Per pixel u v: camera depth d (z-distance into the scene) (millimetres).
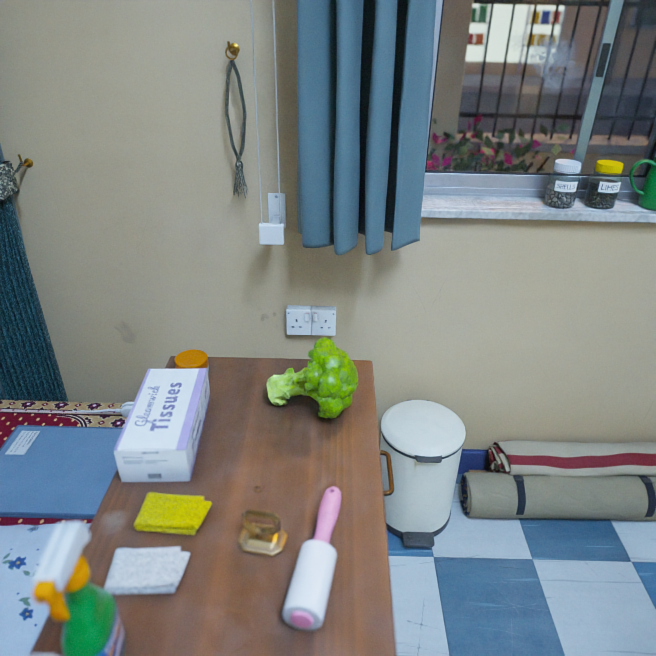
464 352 1731
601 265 1572
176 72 1330
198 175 1457
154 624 723
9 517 1272
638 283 1600
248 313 1670
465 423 1878
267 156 1429
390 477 1088
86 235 1548
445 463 1588
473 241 1541
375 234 1309
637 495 1757
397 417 1657
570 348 1717
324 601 718
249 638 710
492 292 1621
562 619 1527
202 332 1707
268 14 1265
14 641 927
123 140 1414
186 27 1281
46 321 1694
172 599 753
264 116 1379
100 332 1712
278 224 1367
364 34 1202
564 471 1802
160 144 1418
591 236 1528
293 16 1266
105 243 1560
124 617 731
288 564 803
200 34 1288
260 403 1116
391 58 1128
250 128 1394
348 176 1236
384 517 879
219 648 698
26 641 934
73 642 604
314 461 981
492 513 1767
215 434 1036
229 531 850
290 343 1723
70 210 1511
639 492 1760
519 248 1550
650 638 1486
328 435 1039
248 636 712
